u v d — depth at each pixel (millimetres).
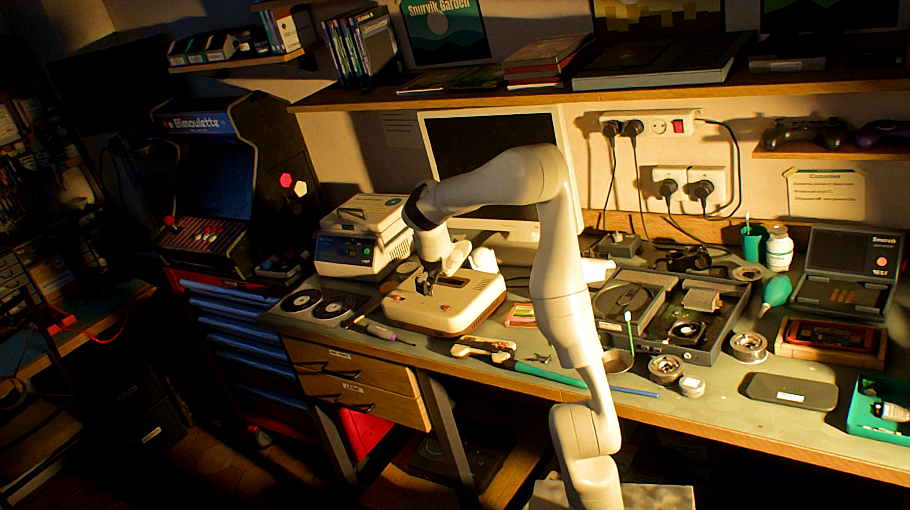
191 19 2433
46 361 2350
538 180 1048
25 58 2781
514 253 1866
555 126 1632
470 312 1586
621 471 1976
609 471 1138
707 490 1865
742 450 2026
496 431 2280
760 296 1478
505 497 2097
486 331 1599
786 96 1468
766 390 1221
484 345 1507
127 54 2540
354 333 1725
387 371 1699
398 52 1950
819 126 1399
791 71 1226
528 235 1908
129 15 2621
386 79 1915
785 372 1262
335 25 1868
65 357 2937
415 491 2203
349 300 1870
